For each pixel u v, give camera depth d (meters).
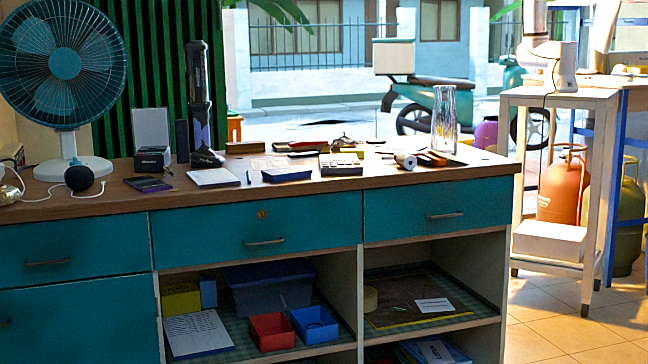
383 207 1.700
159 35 3.093
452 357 2.120
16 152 2.111
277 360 1.724
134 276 1.532
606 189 2.895
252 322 1.811
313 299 2.081
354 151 1.880
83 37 1.673
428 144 2.086
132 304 1.545
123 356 1.565
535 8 2.760
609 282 3.060
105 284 1.514
